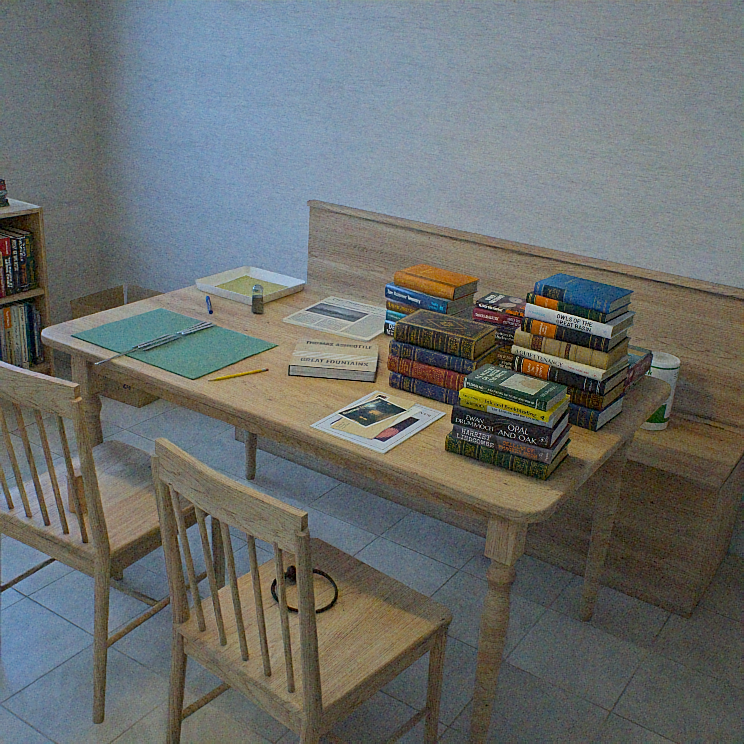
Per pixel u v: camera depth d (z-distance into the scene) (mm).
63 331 2492
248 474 3315
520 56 3017
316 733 1656
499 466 1923
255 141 3739
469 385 1917
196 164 3957
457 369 2162
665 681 2467
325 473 3393
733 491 2803
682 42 2730
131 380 2444
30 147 3998
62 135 4118
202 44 3751
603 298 2035
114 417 3732
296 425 2044
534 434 1850
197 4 3707
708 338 2889
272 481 3328
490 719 2094
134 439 3563
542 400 1832
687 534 2653
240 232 3926
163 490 1703
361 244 3534
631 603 2783
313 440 2009
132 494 2301
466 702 2340
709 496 2583
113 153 4226
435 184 3329
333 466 3360
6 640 2445
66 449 1951
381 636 1851
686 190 2843
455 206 3309
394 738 1932
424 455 1949
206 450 3518
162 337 2478
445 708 2315
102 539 2029
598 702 2373
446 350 2164
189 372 2277
